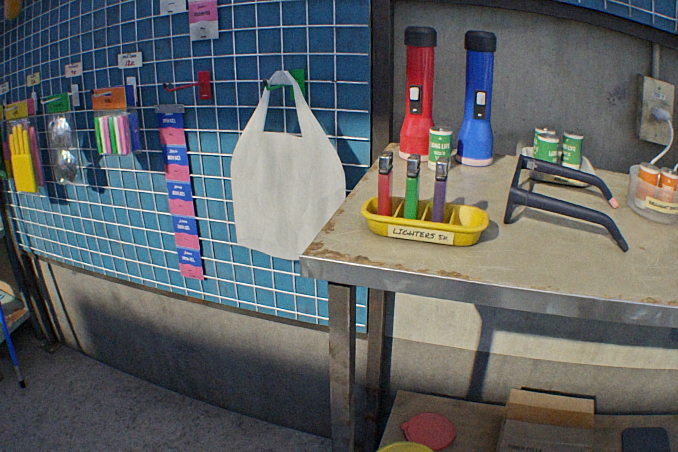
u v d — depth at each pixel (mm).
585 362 931
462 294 429
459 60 771
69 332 1578
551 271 429
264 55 835
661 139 656
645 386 898
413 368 1090
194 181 1009
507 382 1022
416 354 1070
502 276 425
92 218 1180
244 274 1073
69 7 916
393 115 855
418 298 1004
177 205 1038
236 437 1307
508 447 814
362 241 494
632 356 882
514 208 563
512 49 730
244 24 819
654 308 364
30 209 1284
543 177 639
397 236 490
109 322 1433
